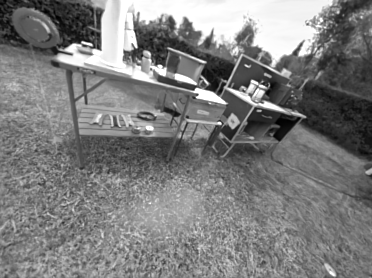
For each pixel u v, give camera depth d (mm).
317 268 944
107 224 762
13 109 1215
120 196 909
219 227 962
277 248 970
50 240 640
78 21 2275
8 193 733
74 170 953
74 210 767
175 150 1506
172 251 762
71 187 855
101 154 1137
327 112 4852
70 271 588
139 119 1208
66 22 2280
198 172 1332
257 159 1955
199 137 1910
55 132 1166
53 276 563
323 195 1754
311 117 5196
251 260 857
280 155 2308
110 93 2115
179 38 3063
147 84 752
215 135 1454
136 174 1076
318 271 939
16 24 527
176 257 746
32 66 1992
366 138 4093
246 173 1537
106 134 914
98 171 1005
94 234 712
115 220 793
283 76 1773
